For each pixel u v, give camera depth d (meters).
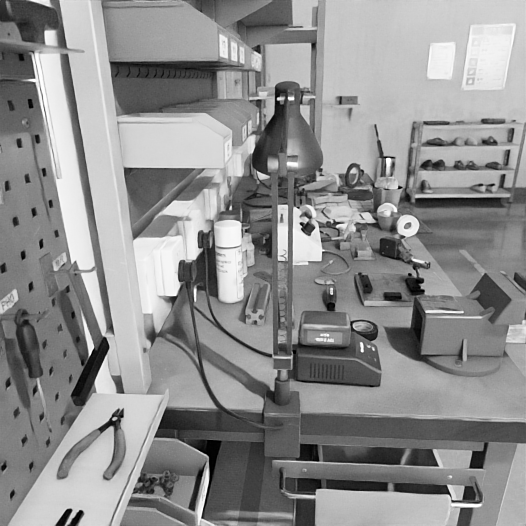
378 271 1.296
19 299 0.493
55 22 0.475
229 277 1.101
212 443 1.796
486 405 0.760
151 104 0.880
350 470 0.838
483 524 0.867
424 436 0.754
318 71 2.508
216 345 0.953
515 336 0.851
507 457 0.800
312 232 1.435
